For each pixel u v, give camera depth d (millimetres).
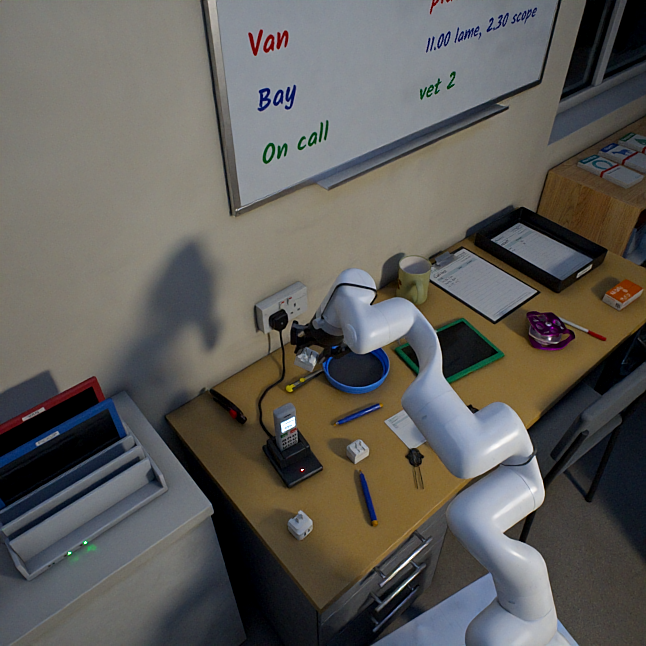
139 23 934
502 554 852
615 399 1399
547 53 1736
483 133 1765
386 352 1626
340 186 1462
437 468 1347
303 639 1463
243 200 1260
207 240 1268
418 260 1768
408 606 1730
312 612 1247
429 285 1841
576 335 1665
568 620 1777
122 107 989
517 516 907
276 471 1348
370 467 1352
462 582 1869
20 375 1132
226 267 1348
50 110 914
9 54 837
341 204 1501
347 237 1591
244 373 1576
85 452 1088
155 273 1221
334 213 1502
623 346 2020
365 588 1322
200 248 1267
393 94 1396
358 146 1411
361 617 1435
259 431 1433
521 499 908
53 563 1023
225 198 1240
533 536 1980
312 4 1115
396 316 997
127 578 1092
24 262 1017
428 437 905
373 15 1228
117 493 1086
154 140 1060
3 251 982
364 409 1463
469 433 873
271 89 1156
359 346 973
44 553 1030
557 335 1653
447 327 1680
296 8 1097
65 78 904
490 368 1576
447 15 1376
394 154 1470
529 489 916
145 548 1051
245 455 1382
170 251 1217
